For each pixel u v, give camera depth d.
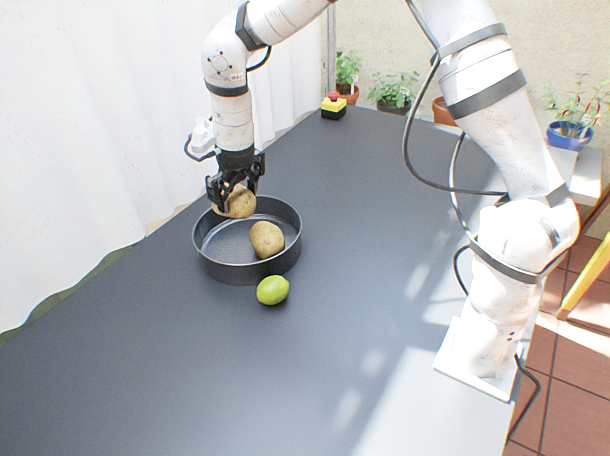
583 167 1.697
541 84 1.783
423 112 2.121
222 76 0.640
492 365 0.679
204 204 1.133
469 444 0.632
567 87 1.741
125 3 0.824
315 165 1.264
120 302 0.877
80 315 0.855
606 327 1.648
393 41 1.994
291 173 1.235
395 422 0.662
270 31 0.596
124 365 0.761
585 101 1.737
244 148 0.758
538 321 1.683
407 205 1.093
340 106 1.473
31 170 0.768
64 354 0.785
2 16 0.662
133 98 0.892
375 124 1.455
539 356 1.563
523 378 1.498
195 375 0.740
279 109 1.407
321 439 0.647
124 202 0.955
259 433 0.658
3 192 0.743
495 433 0.643
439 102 1.918
